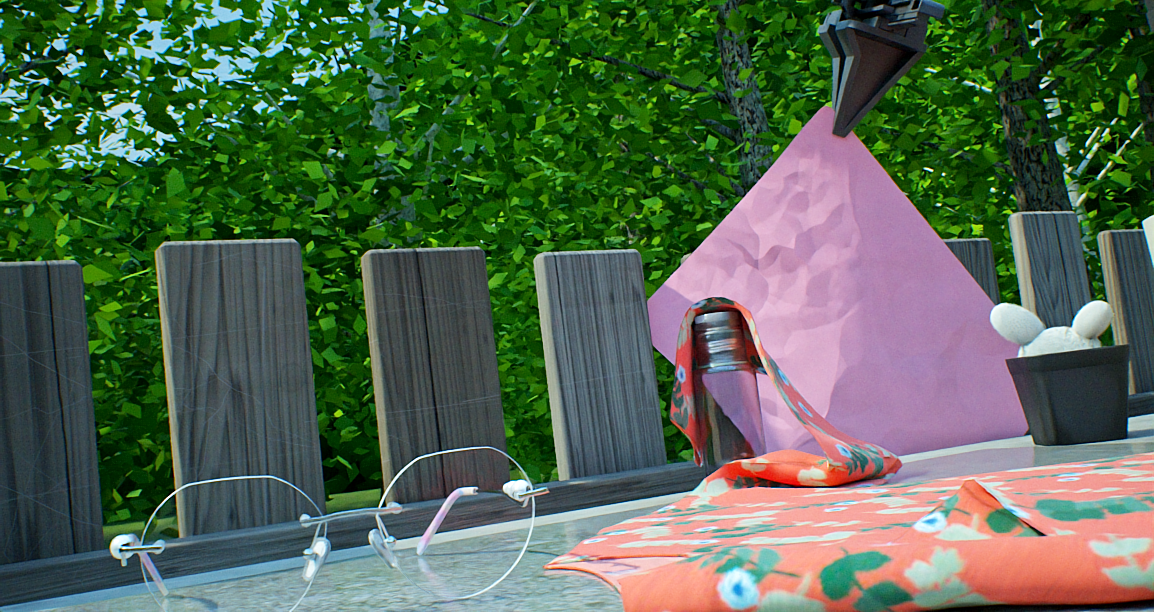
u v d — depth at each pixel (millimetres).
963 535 315
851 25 783
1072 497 412
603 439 771
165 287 645
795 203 826
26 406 600
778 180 828
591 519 575
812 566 253
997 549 241
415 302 717
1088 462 539
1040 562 236
